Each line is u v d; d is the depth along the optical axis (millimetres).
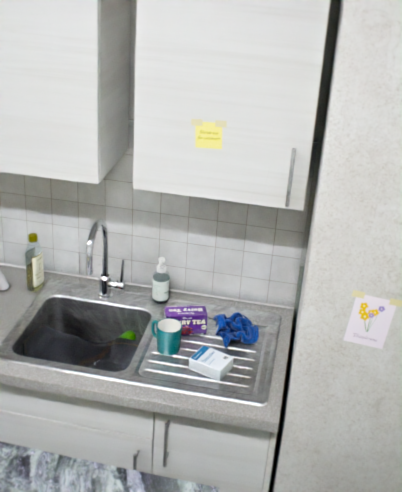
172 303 2503
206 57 1863
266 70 1847
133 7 2167
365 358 1882
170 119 1958
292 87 1854
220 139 1955
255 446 2090
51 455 1909
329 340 1879
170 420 2108
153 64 1899
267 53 1827
